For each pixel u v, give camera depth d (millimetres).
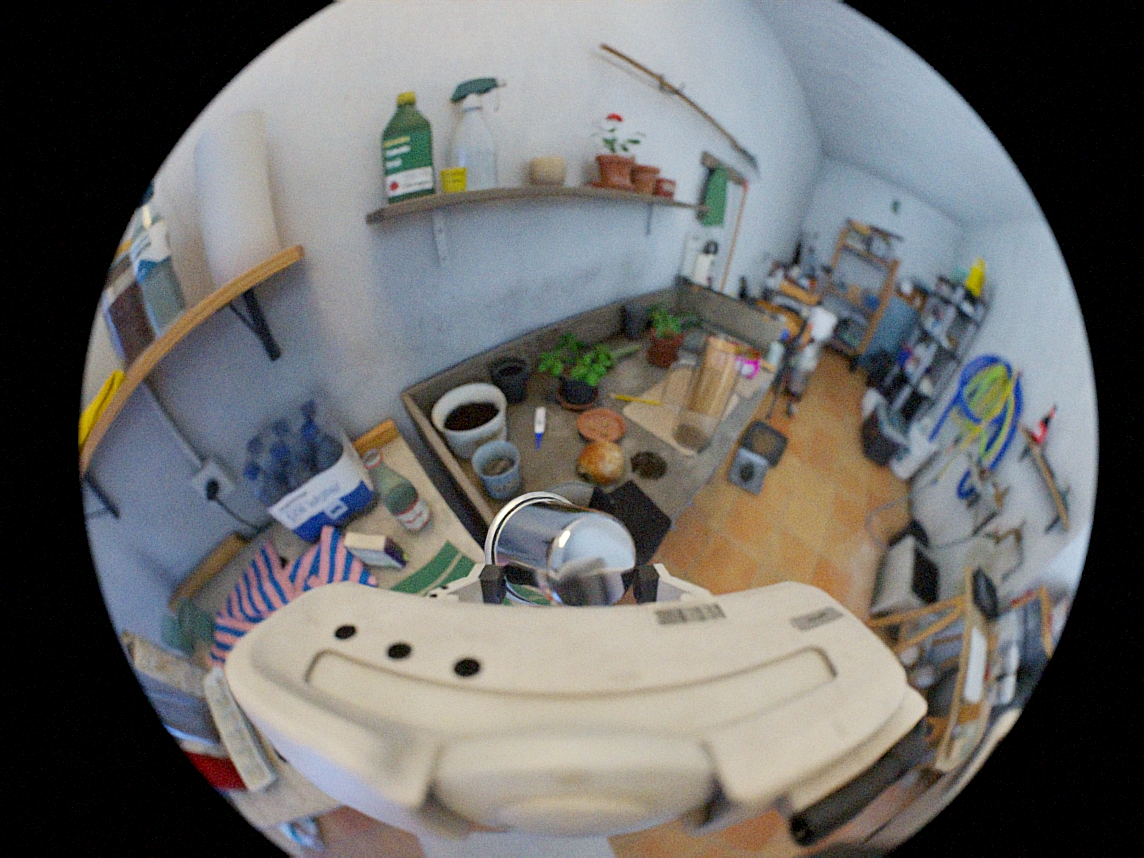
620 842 413
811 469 1779
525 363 720
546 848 163
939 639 541
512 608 87
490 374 729
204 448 240
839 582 1194
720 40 326
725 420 755
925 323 1663
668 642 71
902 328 2321
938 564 876
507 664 61
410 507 397
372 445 558
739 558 1340
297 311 322
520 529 136
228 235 104
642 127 557
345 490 396
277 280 261
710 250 1150
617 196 505
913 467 1599
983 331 868
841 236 2288
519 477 559
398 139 225
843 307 3107
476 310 630
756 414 2155
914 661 523
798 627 67
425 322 549
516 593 141
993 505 528
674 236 1010
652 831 448
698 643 69
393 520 459
